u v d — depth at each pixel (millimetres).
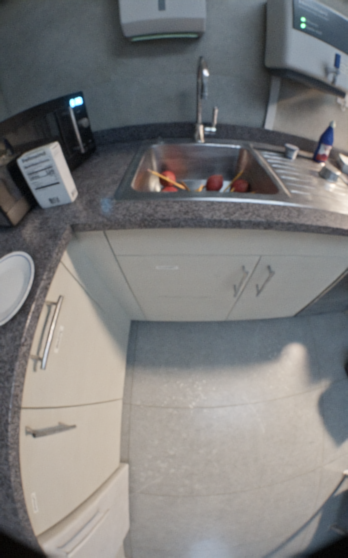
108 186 489
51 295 383
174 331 1130
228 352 1035
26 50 262
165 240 506
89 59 410
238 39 346
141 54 426
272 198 431
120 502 374
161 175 717
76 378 443
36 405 260
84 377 489
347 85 275
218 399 875
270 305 870
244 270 580
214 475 591
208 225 404
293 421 731
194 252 545
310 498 319
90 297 587
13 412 168
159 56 438
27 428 203
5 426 143
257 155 610
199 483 563
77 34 288
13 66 304
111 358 730
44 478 166
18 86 409
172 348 1067
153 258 573
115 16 251
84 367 500
